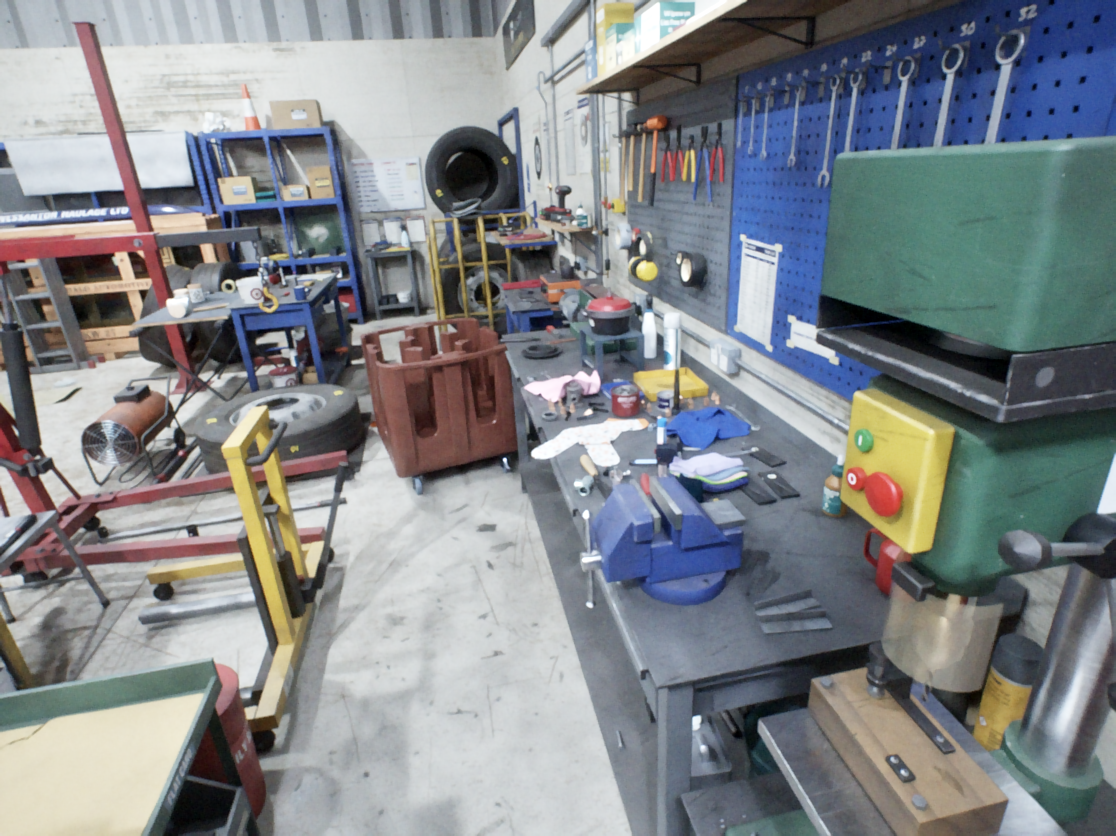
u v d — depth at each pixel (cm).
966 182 41.4
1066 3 88.3
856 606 113.9
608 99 317.9
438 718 203.2
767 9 136.9
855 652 110.0
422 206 785.4
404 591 266.4
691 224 233.8
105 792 116.8
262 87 707.6
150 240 262.7
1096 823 92.6
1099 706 68.9
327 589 270.8
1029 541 42.3
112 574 290.8
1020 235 38.0
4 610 258.1
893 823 67.2
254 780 172.8
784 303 171.8
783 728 80.4
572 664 221.9
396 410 319.1
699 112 209.8
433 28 724.4
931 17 111.5
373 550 297.2
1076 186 35.8
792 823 90.8
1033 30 93.4
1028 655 93.2
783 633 108.6
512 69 628.4
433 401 395.2
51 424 488.1
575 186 415.3
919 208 45.7
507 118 685.5
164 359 588.6
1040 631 107.8
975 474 48.2
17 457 282.4
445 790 179.3
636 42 204.5
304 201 699.6
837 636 107.2
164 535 321.0
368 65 720.4
